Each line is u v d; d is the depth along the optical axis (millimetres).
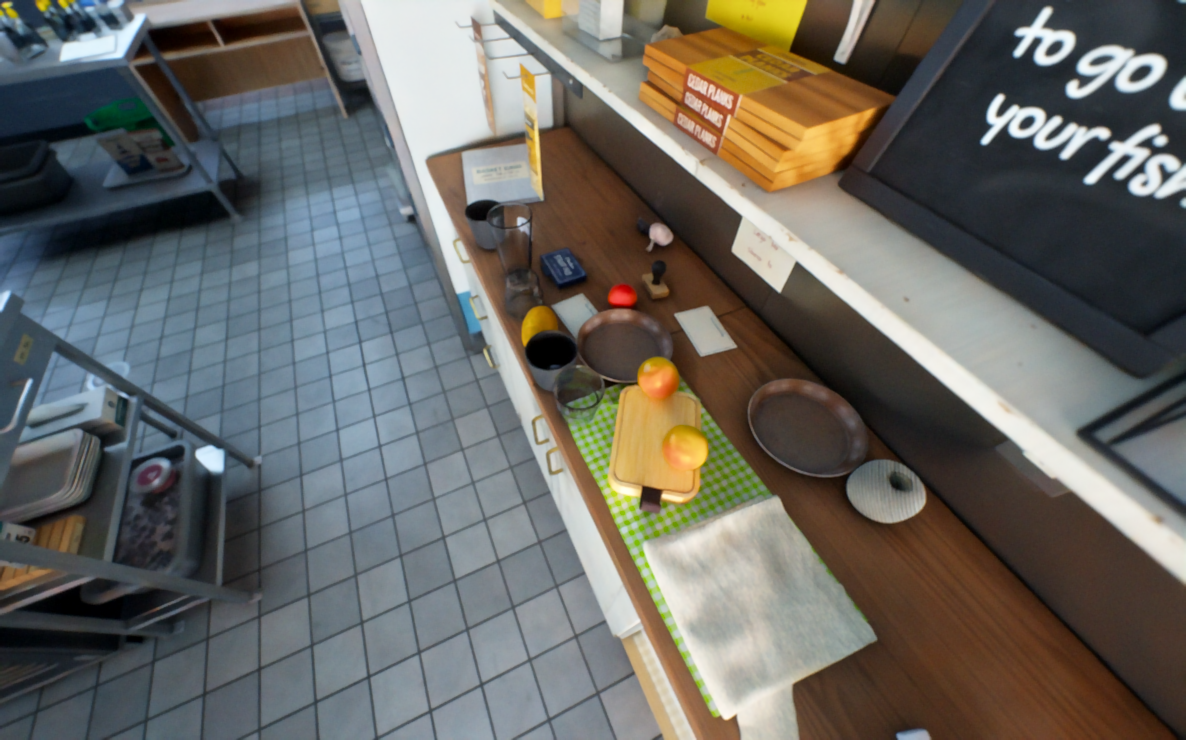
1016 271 348
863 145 431
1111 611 459
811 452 637
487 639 1277
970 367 317
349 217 2621
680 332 794
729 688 463
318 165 3018
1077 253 320
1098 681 471
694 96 517
